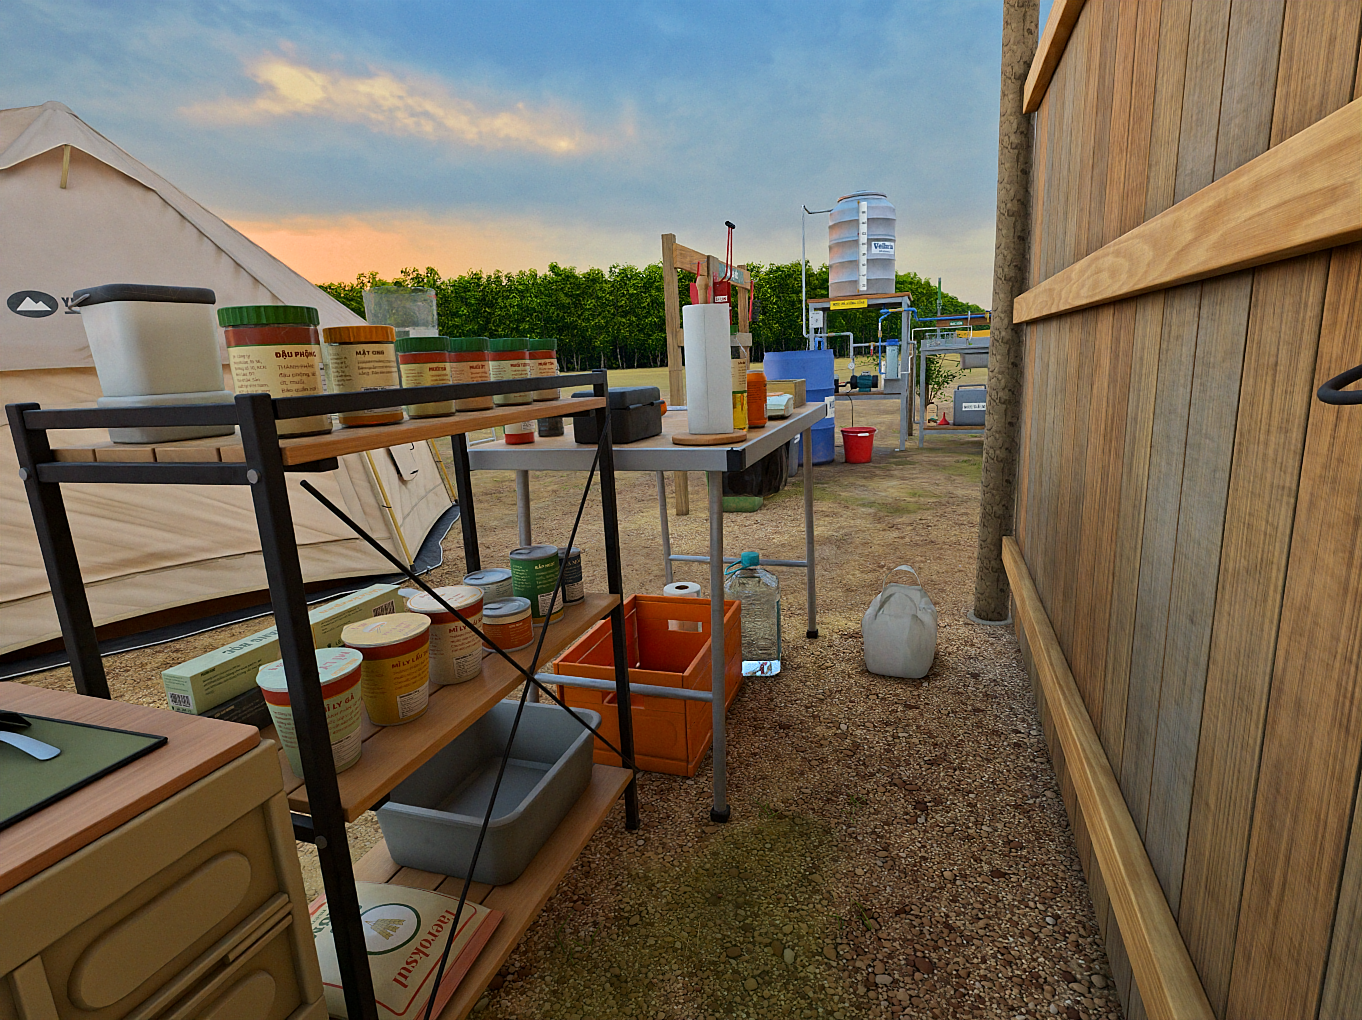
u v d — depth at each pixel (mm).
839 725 1748
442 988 888
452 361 964
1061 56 1603
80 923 466
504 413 926
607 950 1115
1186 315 765
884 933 1120
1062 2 1386
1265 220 505
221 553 2790
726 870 1275
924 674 1975
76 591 737
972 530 3509
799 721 1777
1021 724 1711
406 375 878
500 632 1042
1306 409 516
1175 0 827
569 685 1487
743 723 1781
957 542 3310
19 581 2411
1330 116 425
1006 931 1112
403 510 3587
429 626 922
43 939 447
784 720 1785
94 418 657
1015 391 2170
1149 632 864
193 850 547
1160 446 841
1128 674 949
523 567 1127
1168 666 794
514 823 1033
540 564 1129
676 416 1902
